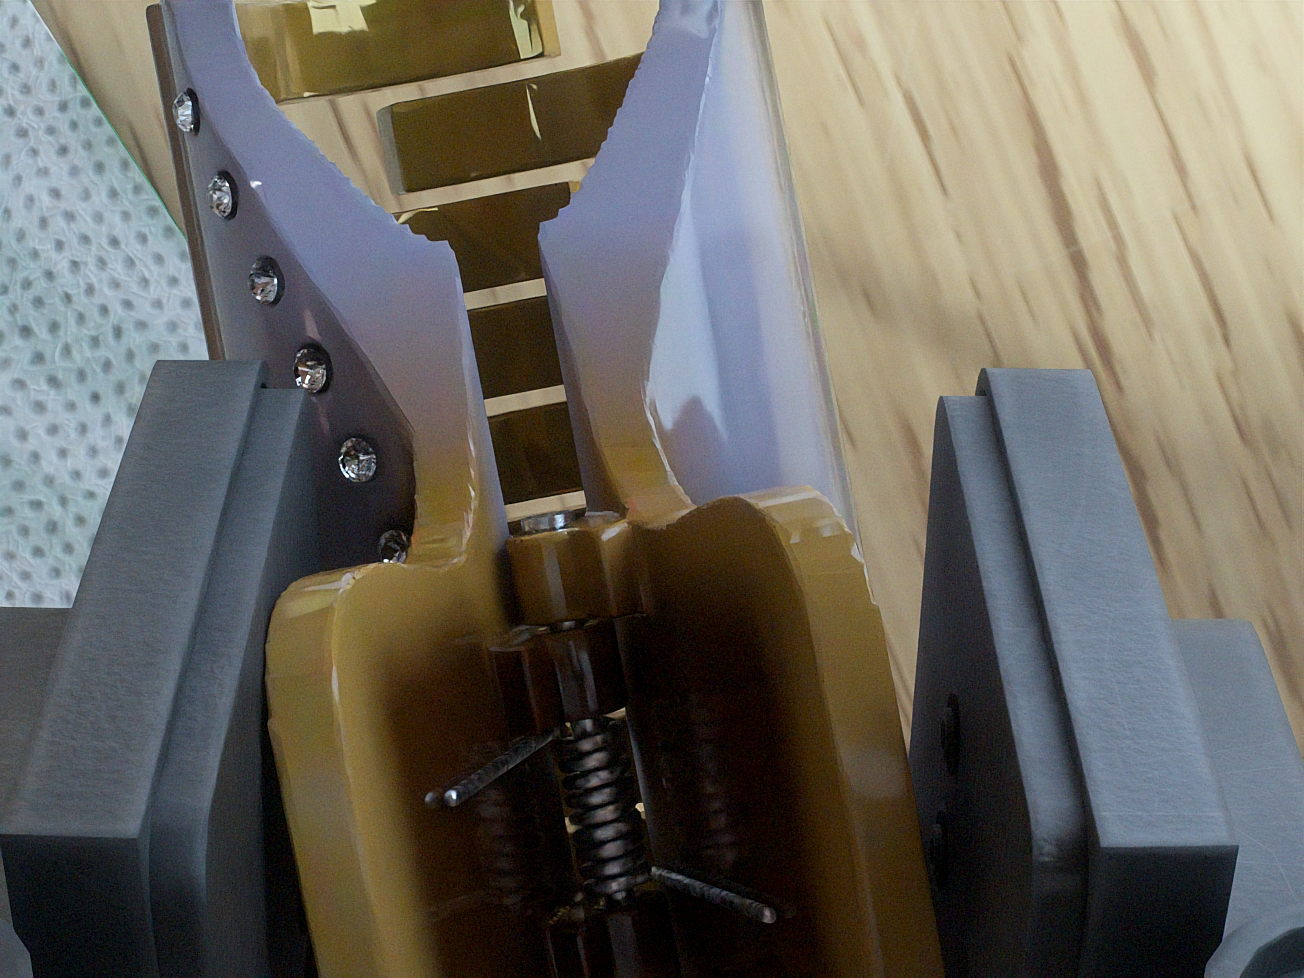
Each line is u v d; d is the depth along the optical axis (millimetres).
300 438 124
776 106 141
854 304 200
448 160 155
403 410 130
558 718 128
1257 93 197
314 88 151
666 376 130
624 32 201
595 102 153
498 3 155
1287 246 197
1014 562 112
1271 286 198
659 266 131
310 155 133
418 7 154
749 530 115
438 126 155
